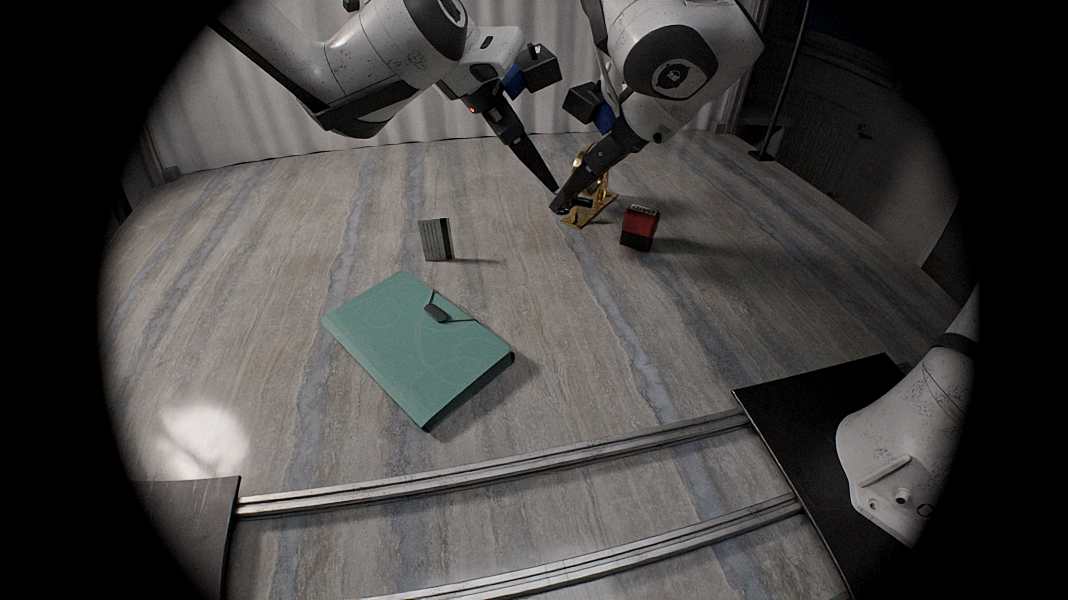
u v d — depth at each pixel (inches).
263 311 23.56
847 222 34.34
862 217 84.70
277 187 36.35
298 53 12.30
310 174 38.42
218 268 26.76
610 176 38.85
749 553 14.27
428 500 15.72
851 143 81.22
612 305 24.75
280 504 14.41
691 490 16.24
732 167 42.12
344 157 41.59
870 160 79.58
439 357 19.91
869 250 30.90
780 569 13.75
